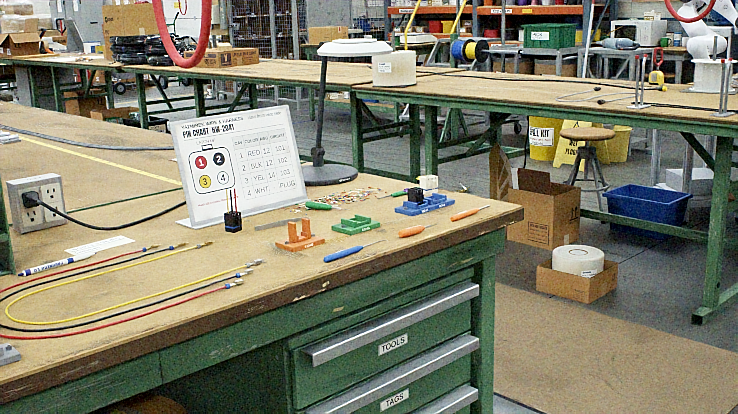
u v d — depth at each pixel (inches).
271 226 60.79
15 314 44.98
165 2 607.22
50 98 342.94
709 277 122.36
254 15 425.29
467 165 243.71
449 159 166.61
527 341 118.37
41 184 61.69
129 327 42.69
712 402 98.39
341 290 53.57
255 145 65.52
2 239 50.82
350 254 53.79
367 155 264.56
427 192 69.30
